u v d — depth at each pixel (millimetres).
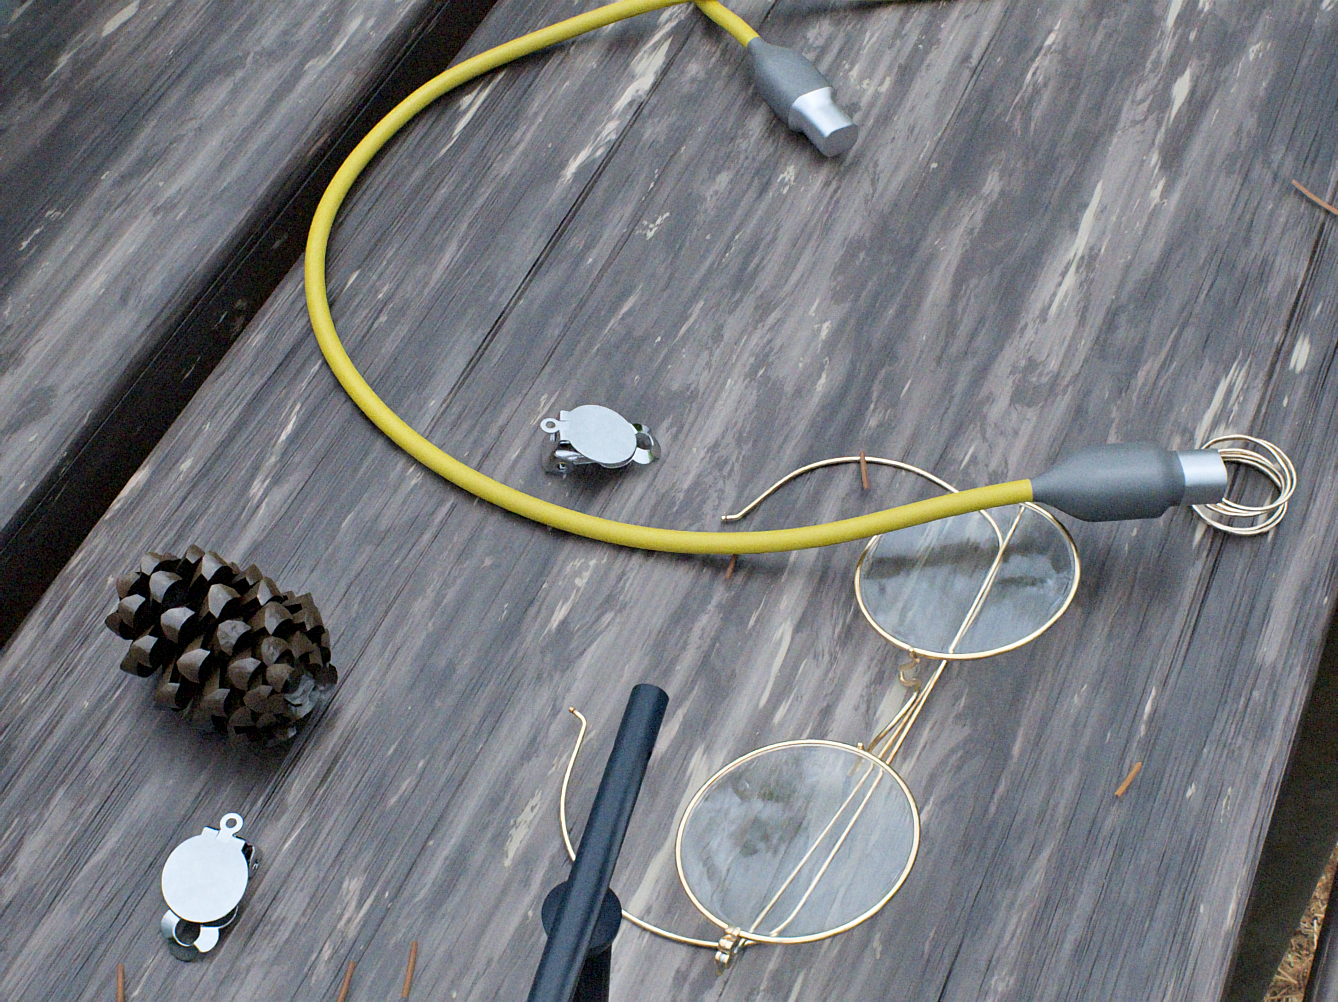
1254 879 390
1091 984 375
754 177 504
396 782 401
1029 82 524
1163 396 460
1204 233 491
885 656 419
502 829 395
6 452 452
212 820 396
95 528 441
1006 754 404
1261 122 516
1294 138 512
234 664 384
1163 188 501
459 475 442
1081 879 388
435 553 435
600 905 286
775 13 542
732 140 512
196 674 388
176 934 381
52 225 494
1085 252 488
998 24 538
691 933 381
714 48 533
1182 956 379
